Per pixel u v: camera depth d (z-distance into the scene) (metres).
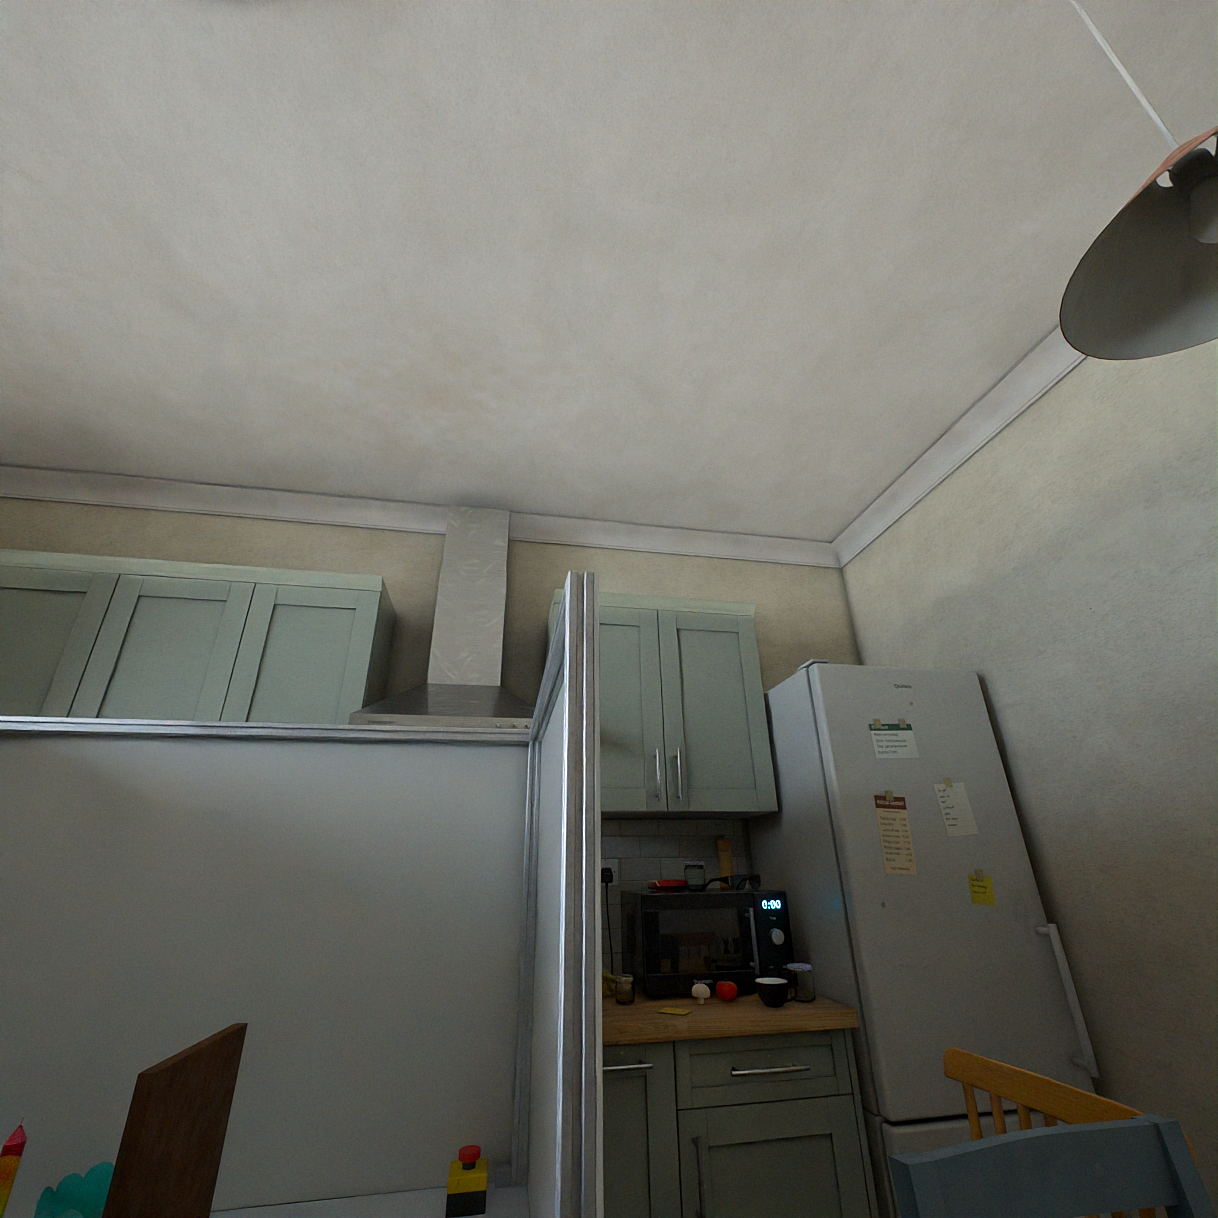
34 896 1.152
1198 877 1.327
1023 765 1.786
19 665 1.698
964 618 2.052
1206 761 1.326
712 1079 1.402
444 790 1.368
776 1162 1.361
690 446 2.128
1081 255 1.478
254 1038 1.126
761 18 1.056
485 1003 1.215
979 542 2.007
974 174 1.301
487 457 2.168
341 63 1.106
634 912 1.805
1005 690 1.866
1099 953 1.530
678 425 2.026
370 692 1.925
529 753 1.409
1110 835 1.522
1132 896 1.460
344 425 2.002
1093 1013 1.536
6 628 1.731
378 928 1.234
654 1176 1.301
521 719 1.747
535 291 1.548
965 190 1.331
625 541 2.636
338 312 1.598
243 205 1.339
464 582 2.157
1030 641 1.789
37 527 2.182
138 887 1.188
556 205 1.349
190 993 1.135
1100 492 1.604
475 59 1.104
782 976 1.691
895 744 1.767
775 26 1.067
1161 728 1.420
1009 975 1.555
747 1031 1.415
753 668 2.145
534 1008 1.161
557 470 2.244
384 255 1.452
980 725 1.853
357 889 1.256
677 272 1.505
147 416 1.949
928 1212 0.611
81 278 1.496
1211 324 0.778
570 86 1.144
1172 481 1.430
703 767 1.967
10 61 1.097
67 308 1.575
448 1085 1.150
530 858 1.321
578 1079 0.487
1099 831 1.550
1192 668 1.364
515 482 2.310
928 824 1.684
